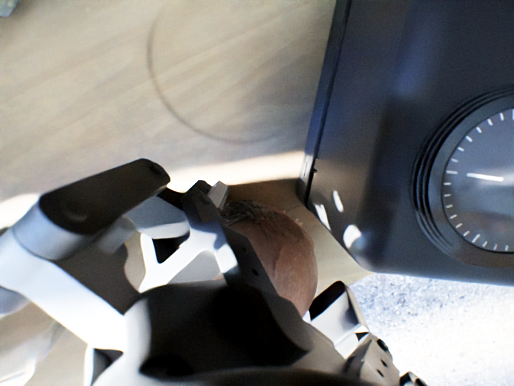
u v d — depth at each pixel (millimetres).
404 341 1263
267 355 74
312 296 168
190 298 75
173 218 118
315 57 201
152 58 194
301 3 194
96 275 71
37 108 194
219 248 97
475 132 105
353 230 122
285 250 156
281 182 214
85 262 72
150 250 117
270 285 93
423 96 106
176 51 194
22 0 183
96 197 78
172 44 193
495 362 1317
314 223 222
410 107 108
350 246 123
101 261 75
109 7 187
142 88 196
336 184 146
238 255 94
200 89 199
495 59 105
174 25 191
